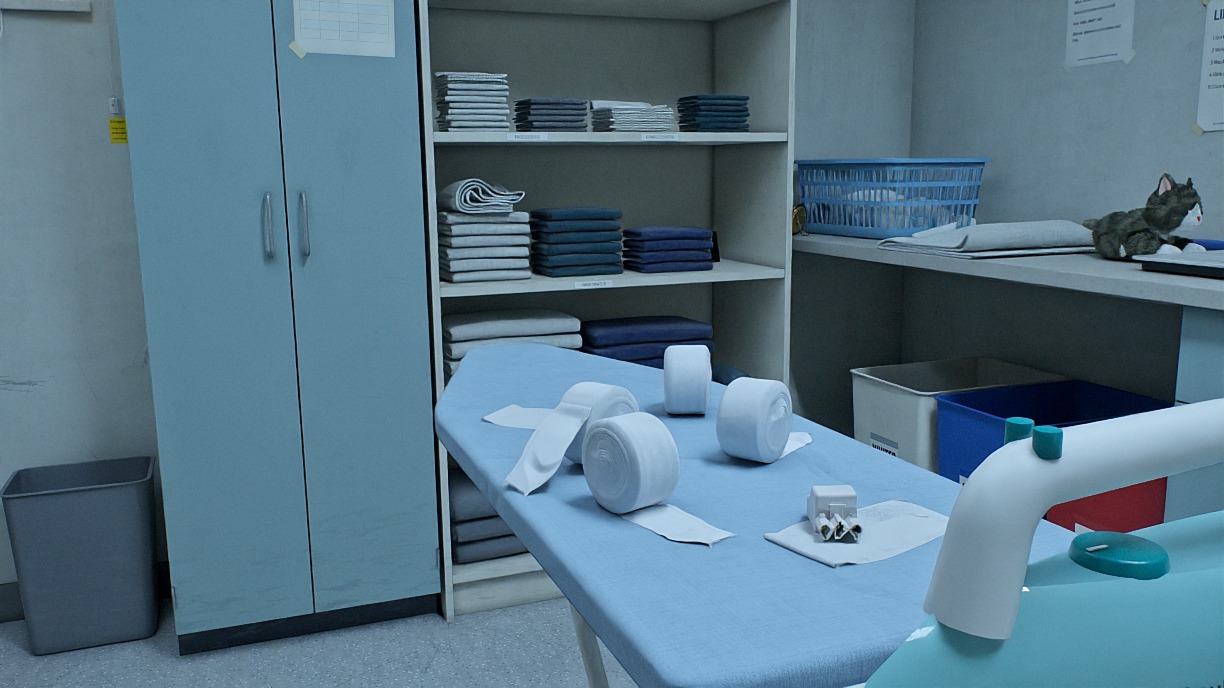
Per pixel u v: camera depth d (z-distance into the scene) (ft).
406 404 7.698
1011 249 7.536
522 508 2.427
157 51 6.687
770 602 1.876
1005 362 9.271
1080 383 8.448
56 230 7.905
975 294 9.920
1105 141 8.326
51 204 7.863
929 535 2.201
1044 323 9.105
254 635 7.789
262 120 6.993
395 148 7.354
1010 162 9.346
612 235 8.393
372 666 7.419
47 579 7.527
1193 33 7.506
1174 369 7.877
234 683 7.195
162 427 7.085
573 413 2.646
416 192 7.462
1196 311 5.542
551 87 9.151
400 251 7.490
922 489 2.517
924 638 1.377
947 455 7.873
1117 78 8.168
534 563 8.320
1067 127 8.687
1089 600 1.406
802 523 2.285
